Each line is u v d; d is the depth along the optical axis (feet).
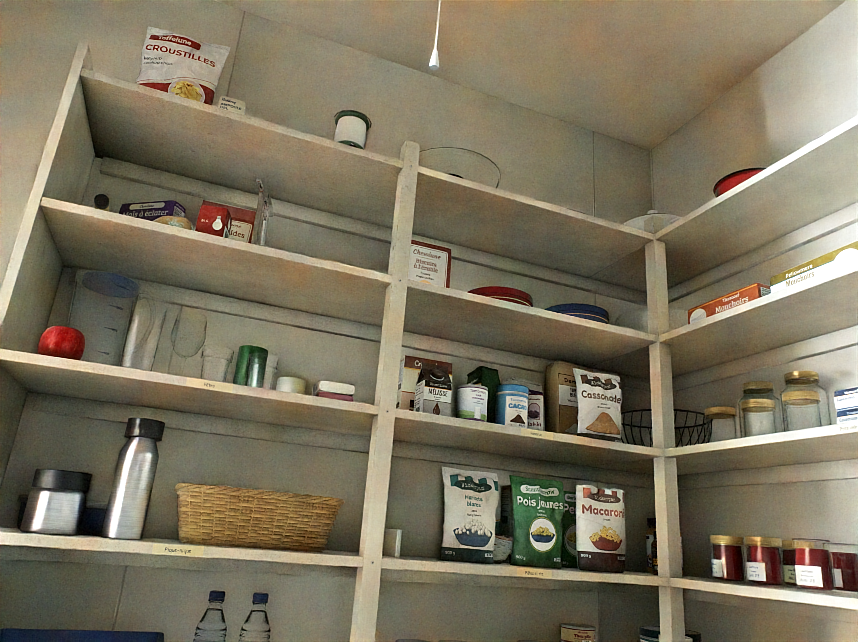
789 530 5.043
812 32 5.746
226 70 5.839
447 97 6.731
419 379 4.989
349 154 4.856
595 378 5.525
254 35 6.052
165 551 3.639
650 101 6.863
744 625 5.260
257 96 5.885
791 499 5.077
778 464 5.096
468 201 5.388
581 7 5.752
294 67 6.122
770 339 5.202
